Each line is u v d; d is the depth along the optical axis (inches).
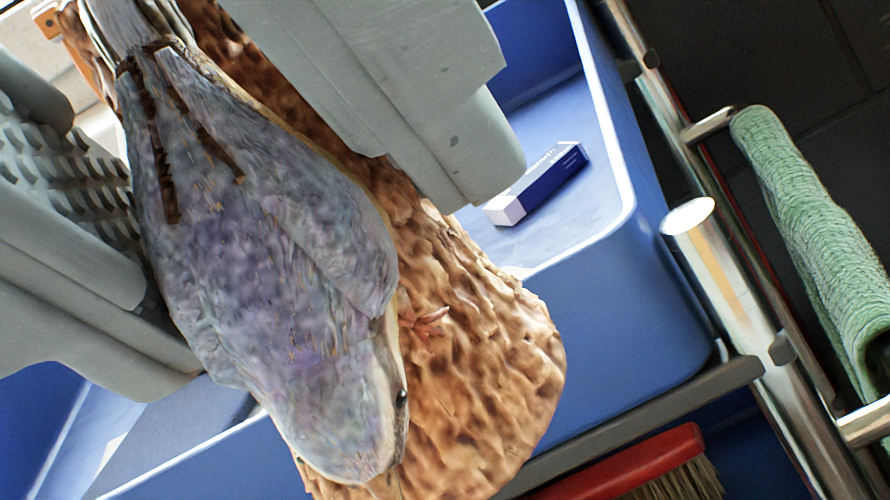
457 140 5.23
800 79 40.71
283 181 5.19
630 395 21.63
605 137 23.99
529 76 37.69
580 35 30.08
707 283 21.03
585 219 28.69
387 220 5.82
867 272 26.13
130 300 5.17
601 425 22.10
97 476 30.39
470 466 5.85
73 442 34.44
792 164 31.53
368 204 5.46
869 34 40.13
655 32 40.17
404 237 5.94
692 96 40.95
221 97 5.32
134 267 5.18
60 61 43.66
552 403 6.08
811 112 41.12
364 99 4.74
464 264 6.17
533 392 6.03
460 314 6.01
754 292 21.21
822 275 26.97
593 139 32.40
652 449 38.70
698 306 21.89
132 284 5.14
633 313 21.04
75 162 5.53
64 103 5.53
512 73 37.66
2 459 32.61
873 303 24.75
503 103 38.00
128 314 5.22
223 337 5.25
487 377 5.92
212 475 22.30
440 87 4.83
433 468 5.85
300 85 4.58
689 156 37.67
